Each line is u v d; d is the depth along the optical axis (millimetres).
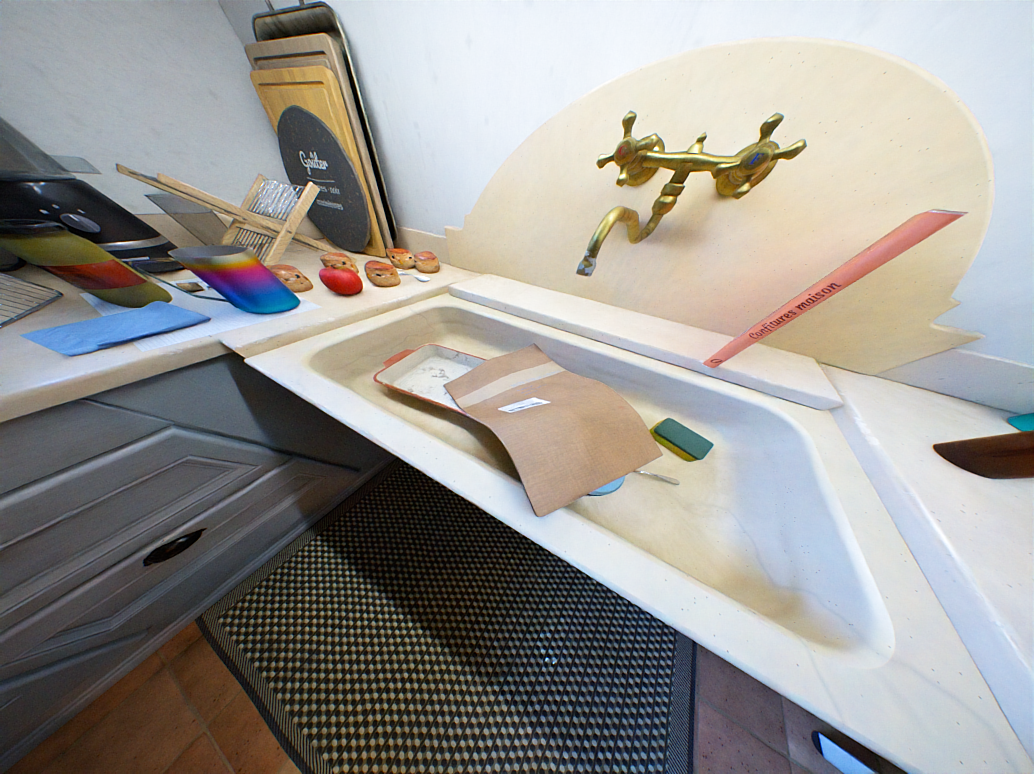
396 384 455
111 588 407
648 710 570
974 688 149
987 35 196
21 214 337
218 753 485
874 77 218
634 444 300
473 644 624
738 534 294
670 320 495
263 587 670
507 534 826
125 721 500
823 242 311
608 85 293
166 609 522
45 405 246
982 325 319
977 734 136
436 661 597
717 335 456
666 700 583
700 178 318
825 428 323
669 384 406
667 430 401
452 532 816
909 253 286
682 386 396
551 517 204
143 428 327
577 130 337
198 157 523
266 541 653
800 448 304
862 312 347
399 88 418
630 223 256
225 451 425
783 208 305
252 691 539
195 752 482
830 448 295
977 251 264
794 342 419
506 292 529
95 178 451
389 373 442
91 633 426
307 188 457
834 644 166
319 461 651
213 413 388
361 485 905
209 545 531
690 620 161
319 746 496
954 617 176
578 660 620
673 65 261
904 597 183
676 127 294
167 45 434
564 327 461
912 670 153
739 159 259
